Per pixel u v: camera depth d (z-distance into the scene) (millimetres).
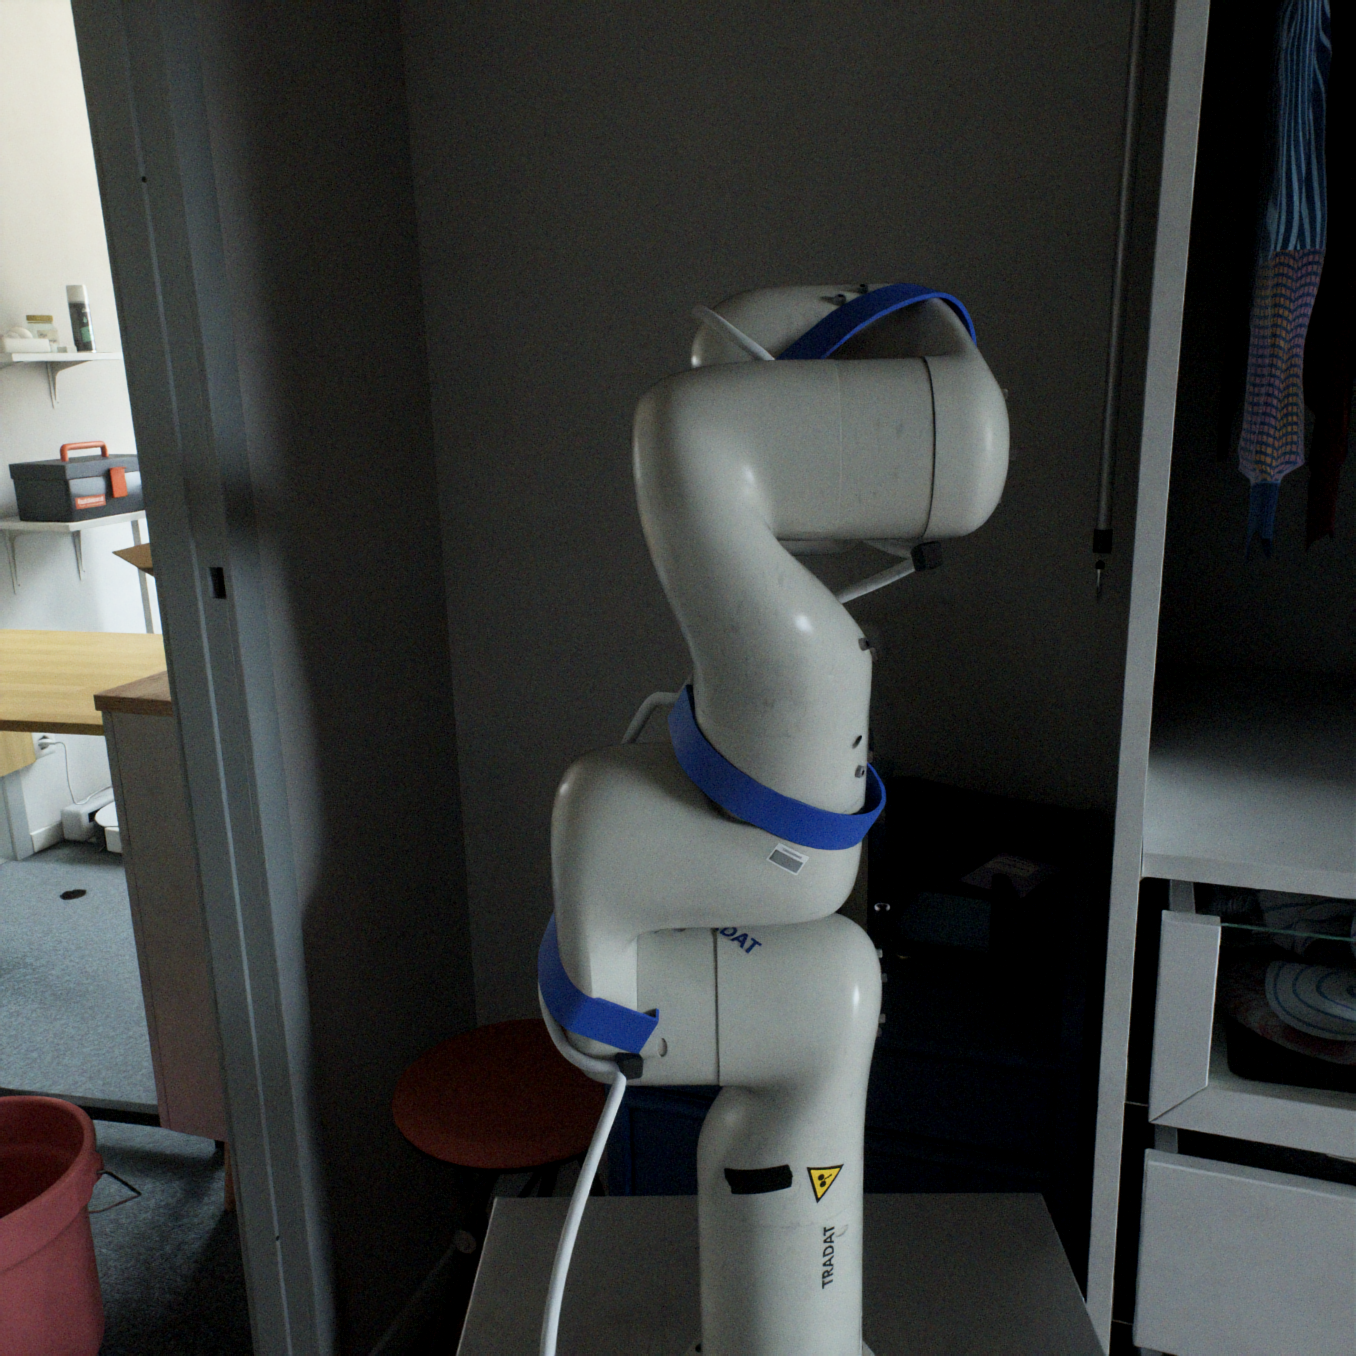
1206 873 862
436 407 1621
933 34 1324
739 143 1416
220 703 1312
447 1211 1804
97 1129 2212
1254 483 853
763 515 568
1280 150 841
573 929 618
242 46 1256
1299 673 1322
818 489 565
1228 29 1213
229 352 1244
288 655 1378
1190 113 751
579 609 1627
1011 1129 1066
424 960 1696
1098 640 1423
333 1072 1512
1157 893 1218
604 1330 821
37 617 3430
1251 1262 922
